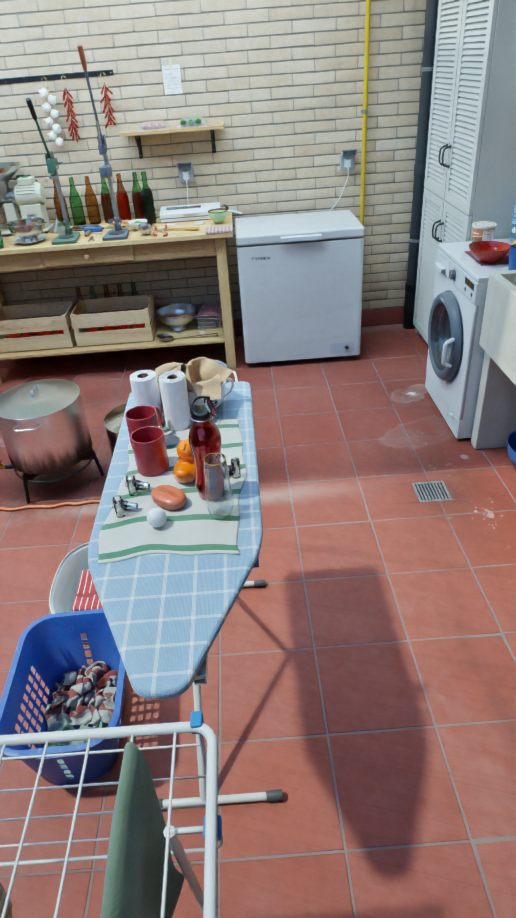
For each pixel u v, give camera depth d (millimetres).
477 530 2584
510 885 1493
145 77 3606
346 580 2391
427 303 3971
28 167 3846
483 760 1759
